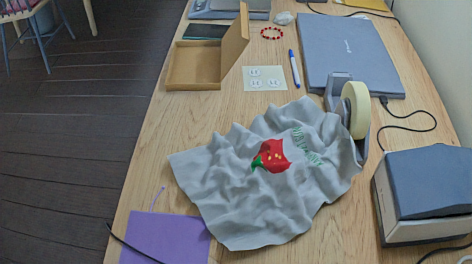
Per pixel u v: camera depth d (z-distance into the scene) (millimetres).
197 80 689
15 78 1988
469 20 522
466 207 368
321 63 694
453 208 369
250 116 620
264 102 645
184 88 664
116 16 2457
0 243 1181
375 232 457
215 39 786
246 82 684
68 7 2679
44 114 1729
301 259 436
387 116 617
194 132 596
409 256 424
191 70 712
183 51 761
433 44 708
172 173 537
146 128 604
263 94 660
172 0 2595
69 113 1727
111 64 2015
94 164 1493
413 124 602
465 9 531
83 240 1233
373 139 578
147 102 1767
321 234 461
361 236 454
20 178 1430
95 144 1574
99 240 1237
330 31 785
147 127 605
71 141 1589
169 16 2403
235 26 697
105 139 1595
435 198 380
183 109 635
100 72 1963
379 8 926
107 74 1946
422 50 775
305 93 661
